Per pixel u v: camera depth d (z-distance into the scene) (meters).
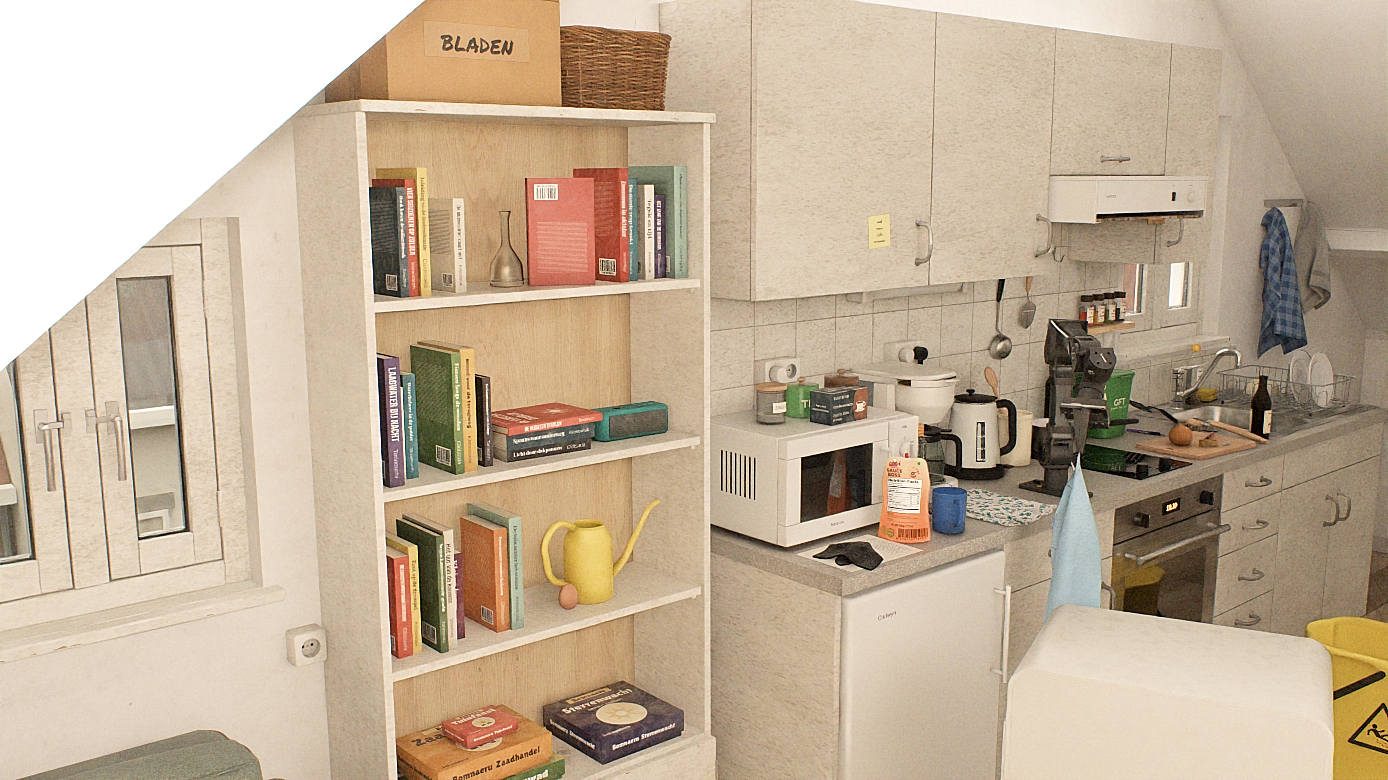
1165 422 4.203
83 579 2.226
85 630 2.156
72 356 2.166
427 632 2.428
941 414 3.168
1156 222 3.434
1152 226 3.766
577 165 2.720
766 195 2.666
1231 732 2.028
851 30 2.770
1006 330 3.838
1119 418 3.962
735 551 2.830
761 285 2.690
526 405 2.714
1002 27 3.120
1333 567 4.315
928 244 3.039
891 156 2.910
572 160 2.709
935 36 2.961
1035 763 2.188
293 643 2.402
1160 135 3.674
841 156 2.801
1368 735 3.410
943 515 2.894
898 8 2.861
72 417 2.179
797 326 3.237
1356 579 4.469
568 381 2.779
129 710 2.250
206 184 0.471
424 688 2.637
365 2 0.503
